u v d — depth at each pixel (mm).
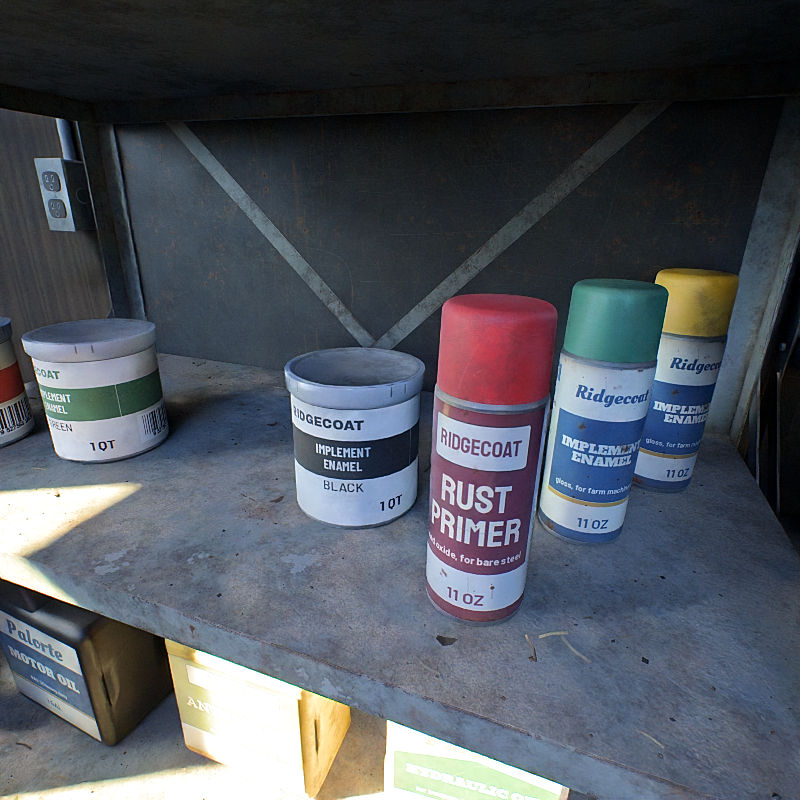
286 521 414
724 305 404
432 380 708
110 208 794
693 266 552
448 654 294
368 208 656
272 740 553
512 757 262
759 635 311
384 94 598
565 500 383
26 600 589
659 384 436
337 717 602
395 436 385
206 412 624
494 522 283
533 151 568
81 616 583
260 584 345
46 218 860
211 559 368
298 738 536
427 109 577
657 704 267
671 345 421
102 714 605
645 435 456
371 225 663
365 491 390
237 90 637
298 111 640
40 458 505
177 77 577
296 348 769
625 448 358
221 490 456
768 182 502
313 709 532
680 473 457
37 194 849
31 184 846
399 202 640
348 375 387
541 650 298
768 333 519
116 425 489
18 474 475
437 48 450
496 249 615
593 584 352
